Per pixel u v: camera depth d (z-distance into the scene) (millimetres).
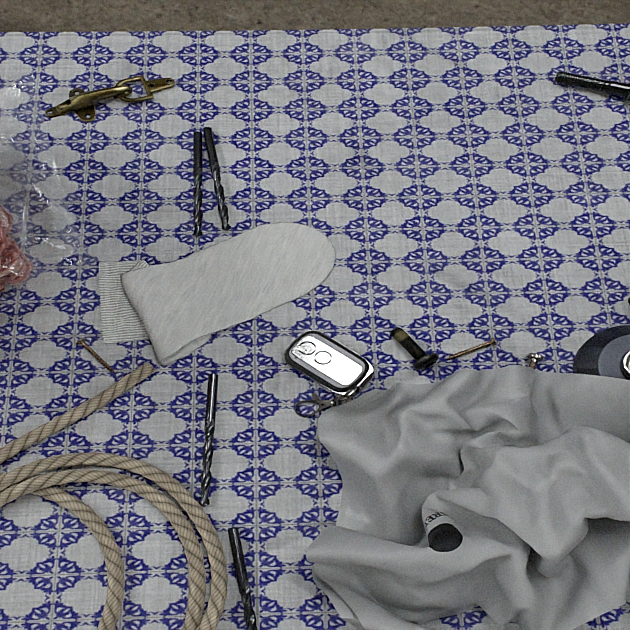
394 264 653
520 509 510
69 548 574
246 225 665
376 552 506
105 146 690
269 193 675
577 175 683
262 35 732
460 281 649
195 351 626
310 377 610
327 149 691
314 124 700
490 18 1668
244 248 655
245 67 720
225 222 658
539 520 510
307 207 671
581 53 727
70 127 696
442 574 505
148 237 660
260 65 721
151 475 583
